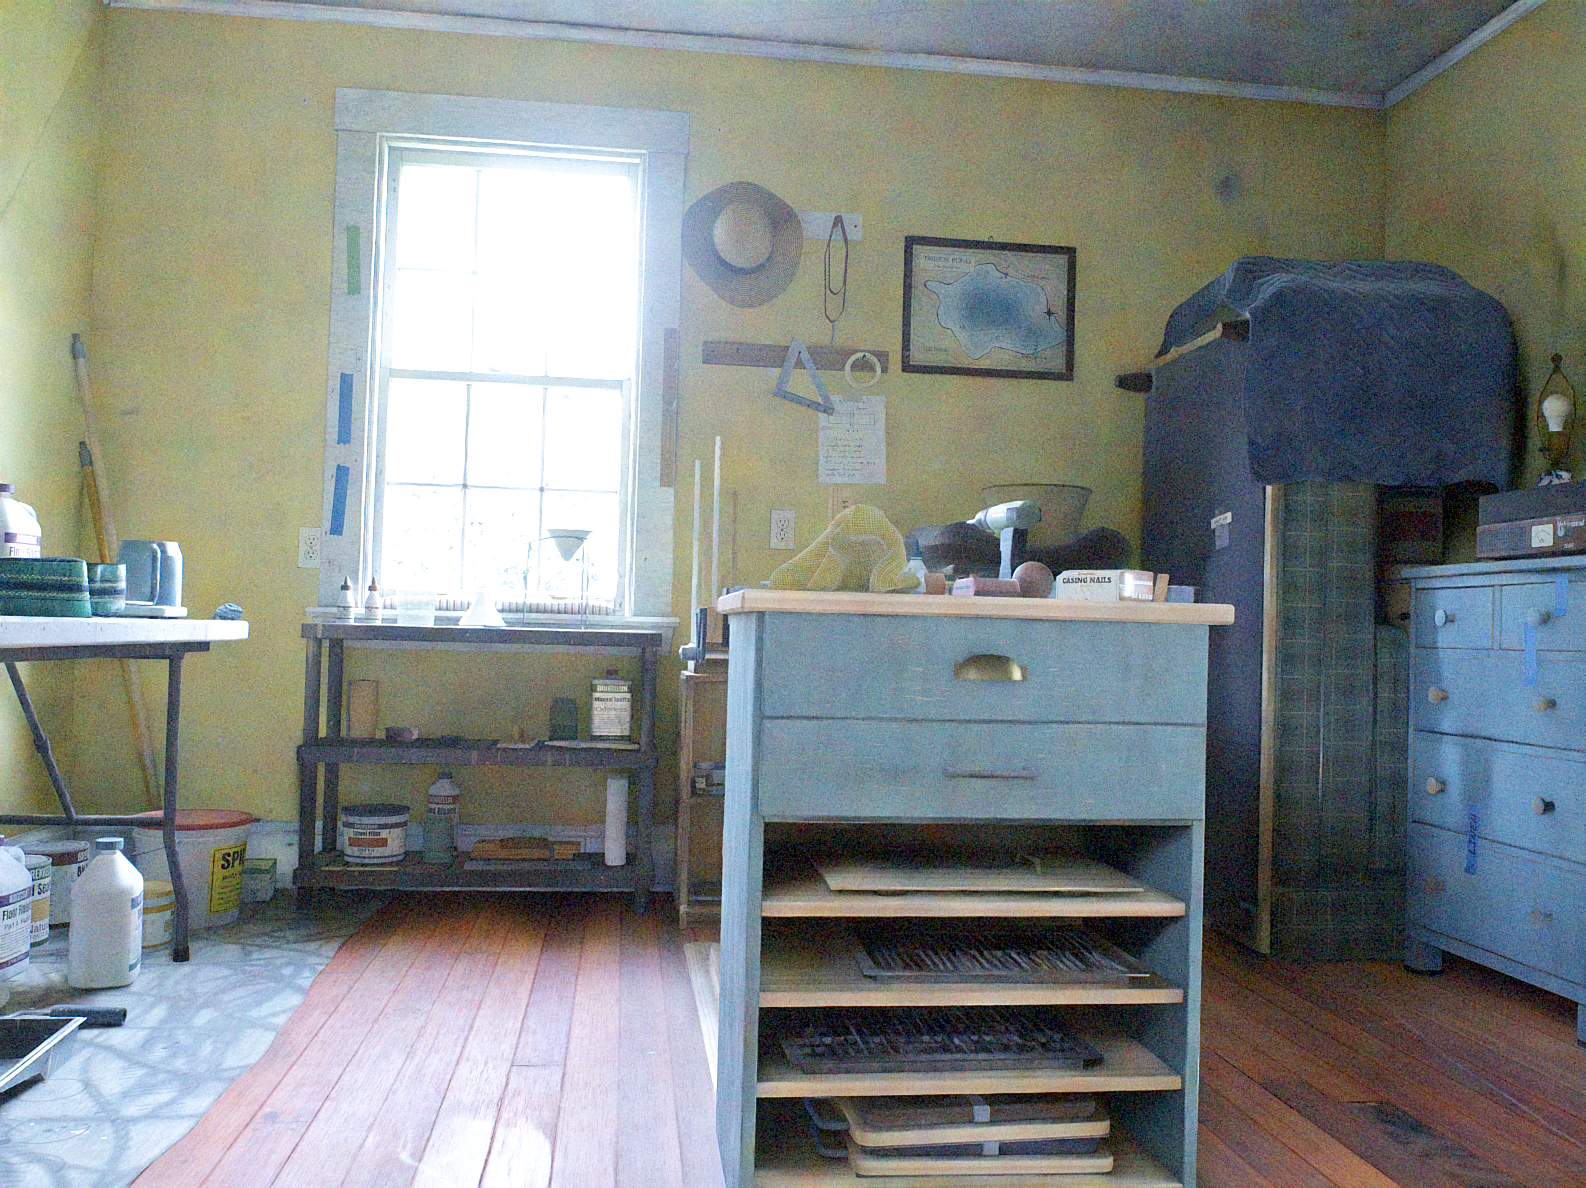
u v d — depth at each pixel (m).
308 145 3.787
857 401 3.968
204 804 3.708
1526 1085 2.304
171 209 3.735
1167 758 1.671
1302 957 3.155
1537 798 2.638
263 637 3.739
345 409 3.762
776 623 1.613
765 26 3.868
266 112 3.774
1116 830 1.951
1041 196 4.057
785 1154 1.746
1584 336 3.291
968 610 1.632
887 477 3.976
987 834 2.061
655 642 3.520
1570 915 2.578
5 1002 2.491
